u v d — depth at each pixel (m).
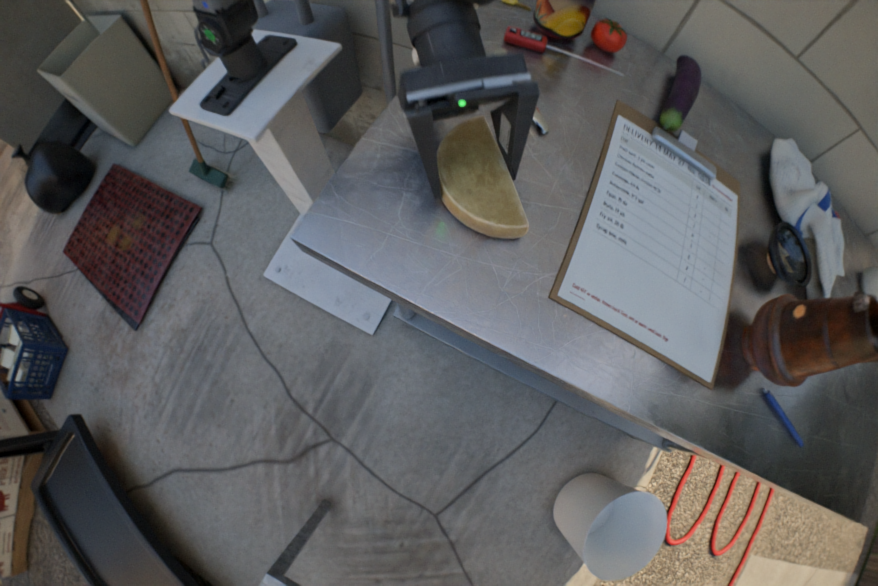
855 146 0.280
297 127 0.555
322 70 0.674
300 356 1.138
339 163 1.331
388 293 0.313
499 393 1.121
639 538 0.803
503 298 0.299
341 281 1.192
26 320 0.946
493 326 0.293
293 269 1.200
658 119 0.365
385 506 1.017
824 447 0.253
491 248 0.311
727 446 0.263
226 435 1.056
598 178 0.331
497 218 0.285
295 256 1.212
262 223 1.260
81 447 0.827
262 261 1.221
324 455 1.056
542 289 0.302
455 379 1.131
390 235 0.312
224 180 1.231
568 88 0.369
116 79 1.051
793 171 0.314
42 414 1.002
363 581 0.937
